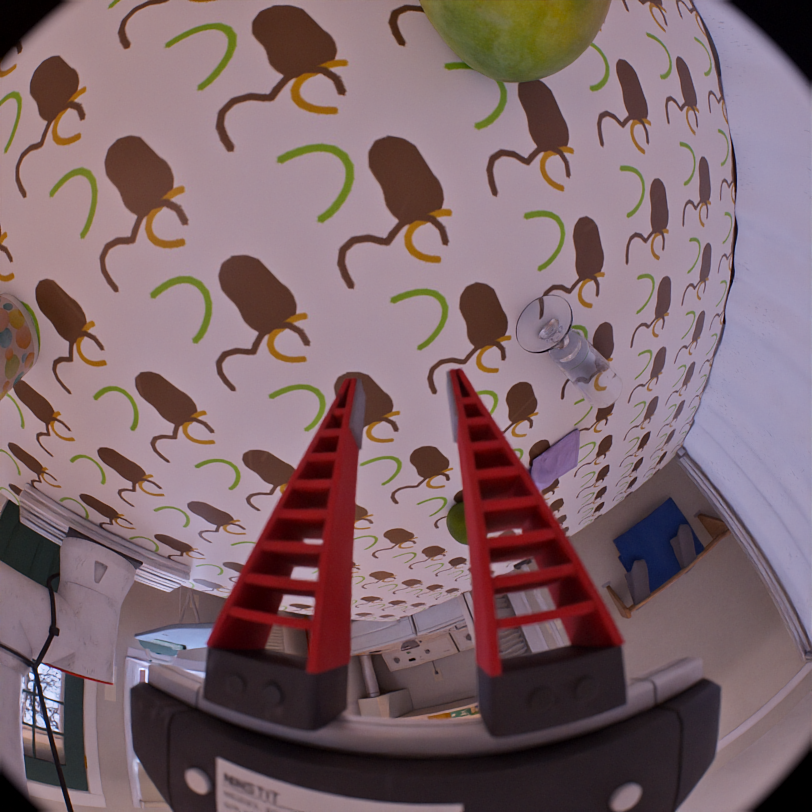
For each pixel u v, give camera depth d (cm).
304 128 12.8
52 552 96.7
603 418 42.9
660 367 38.8
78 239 11.4
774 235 14.9
